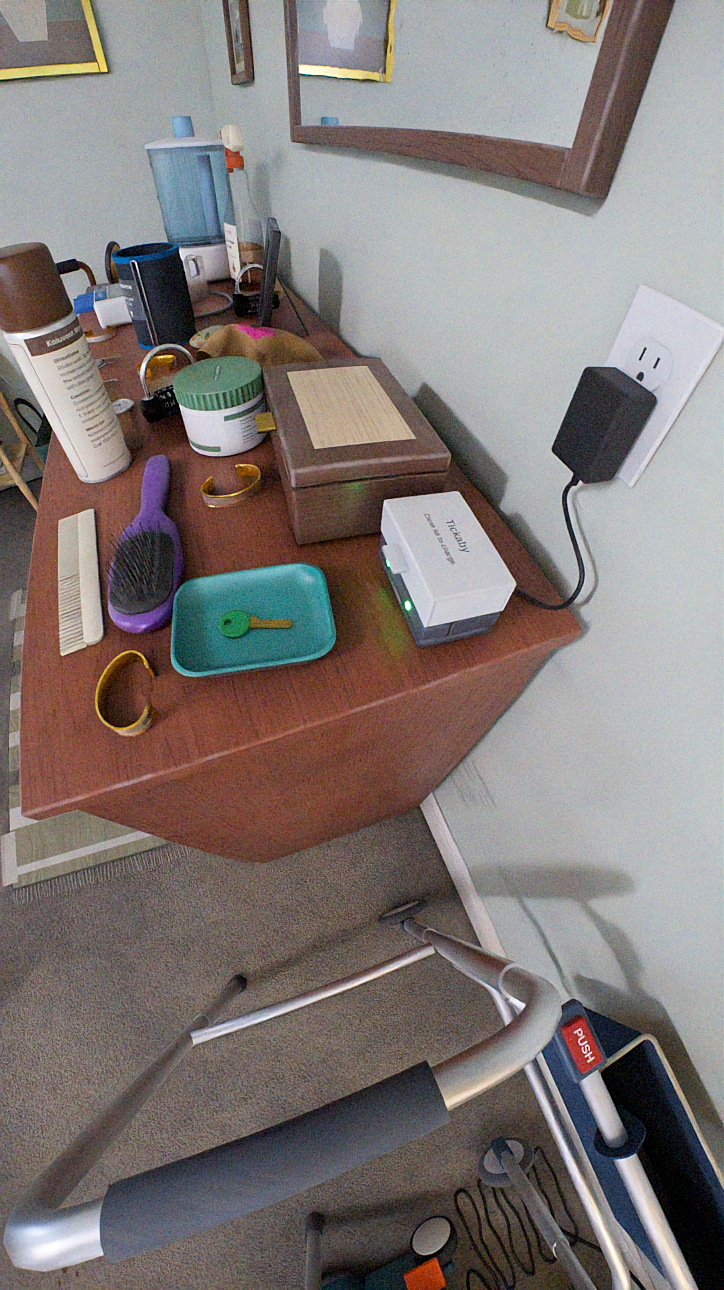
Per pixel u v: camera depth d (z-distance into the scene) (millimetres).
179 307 557
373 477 323
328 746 378
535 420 337
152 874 960
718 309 172
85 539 362
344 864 1010
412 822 1072
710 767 268
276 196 715
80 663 301
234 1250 579
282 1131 181
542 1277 566
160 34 770
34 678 292
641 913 374
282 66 486
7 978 795
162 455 411
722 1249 259
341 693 302
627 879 387
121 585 309
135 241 1166
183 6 739
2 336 1222
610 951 440
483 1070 197
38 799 248
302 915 942
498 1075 195
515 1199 641
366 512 349
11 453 1466
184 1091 724
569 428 261
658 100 149
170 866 975
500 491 423
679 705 285
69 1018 771
